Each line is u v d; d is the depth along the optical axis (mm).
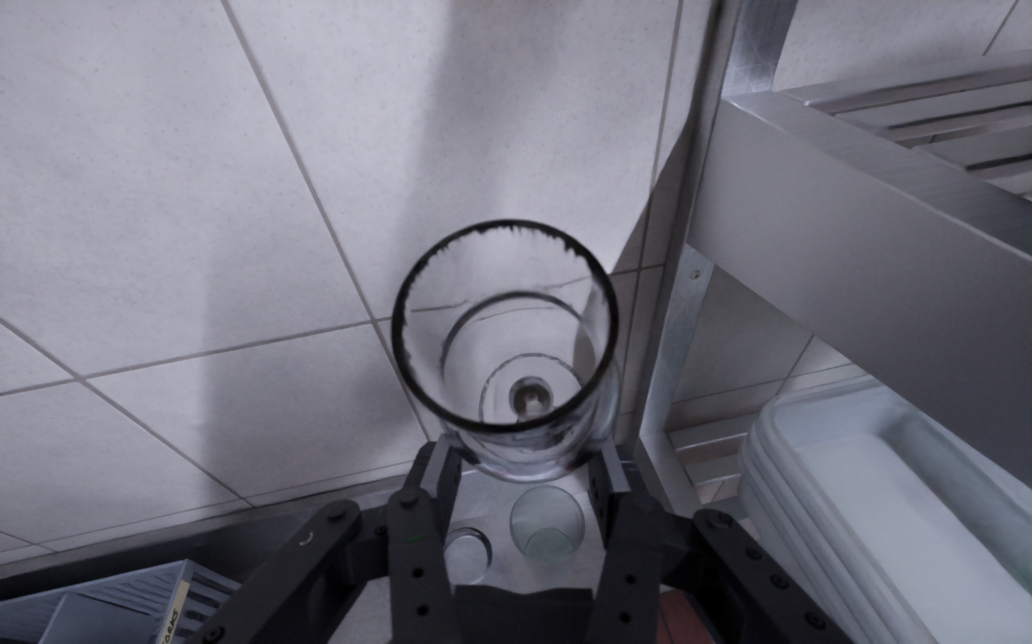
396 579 86
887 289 145
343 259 255
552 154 234
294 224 234
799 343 417
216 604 464
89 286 236
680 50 210
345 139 208
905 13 218
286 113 196
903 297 140
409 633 75
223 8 167
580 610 86
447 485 134
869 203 145
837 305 167
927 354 136
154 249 228
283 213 228
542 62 202
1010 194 127
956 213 123
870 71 236
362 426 374
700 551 105
